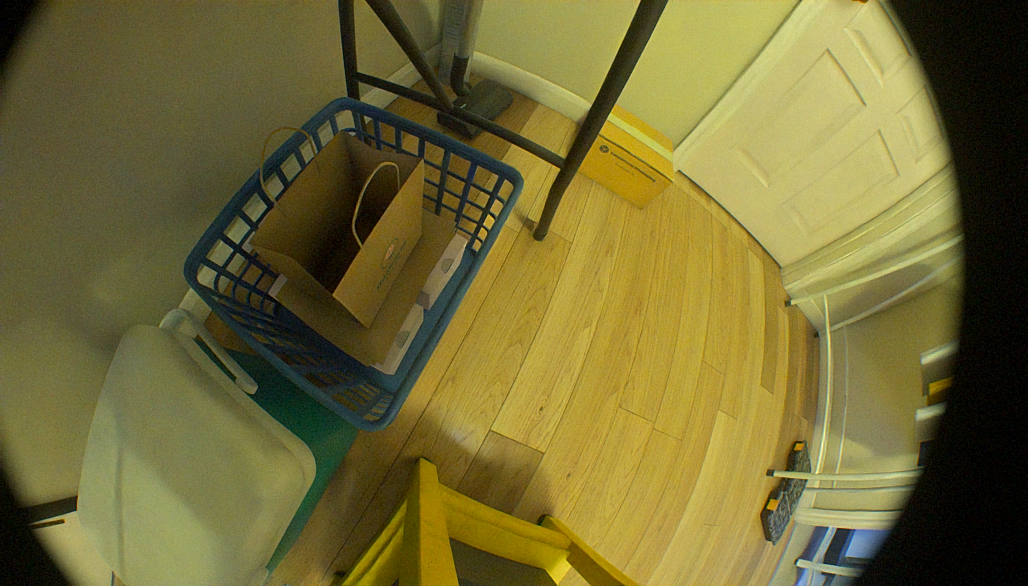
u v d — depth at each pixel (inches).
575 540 12.47
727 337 25.22
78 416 6.37
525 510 17.25
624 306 24.69
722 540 15.38
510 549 11.58
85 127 4.75
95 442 4.17
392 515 12.52
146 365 6.30
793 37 9.19
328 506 15.53
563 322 23.34
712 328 25.32
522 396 20.72
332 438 12.46
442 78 32.09
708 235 30.50
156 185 10.74
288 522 7.50
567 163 15.44
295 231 12.94
